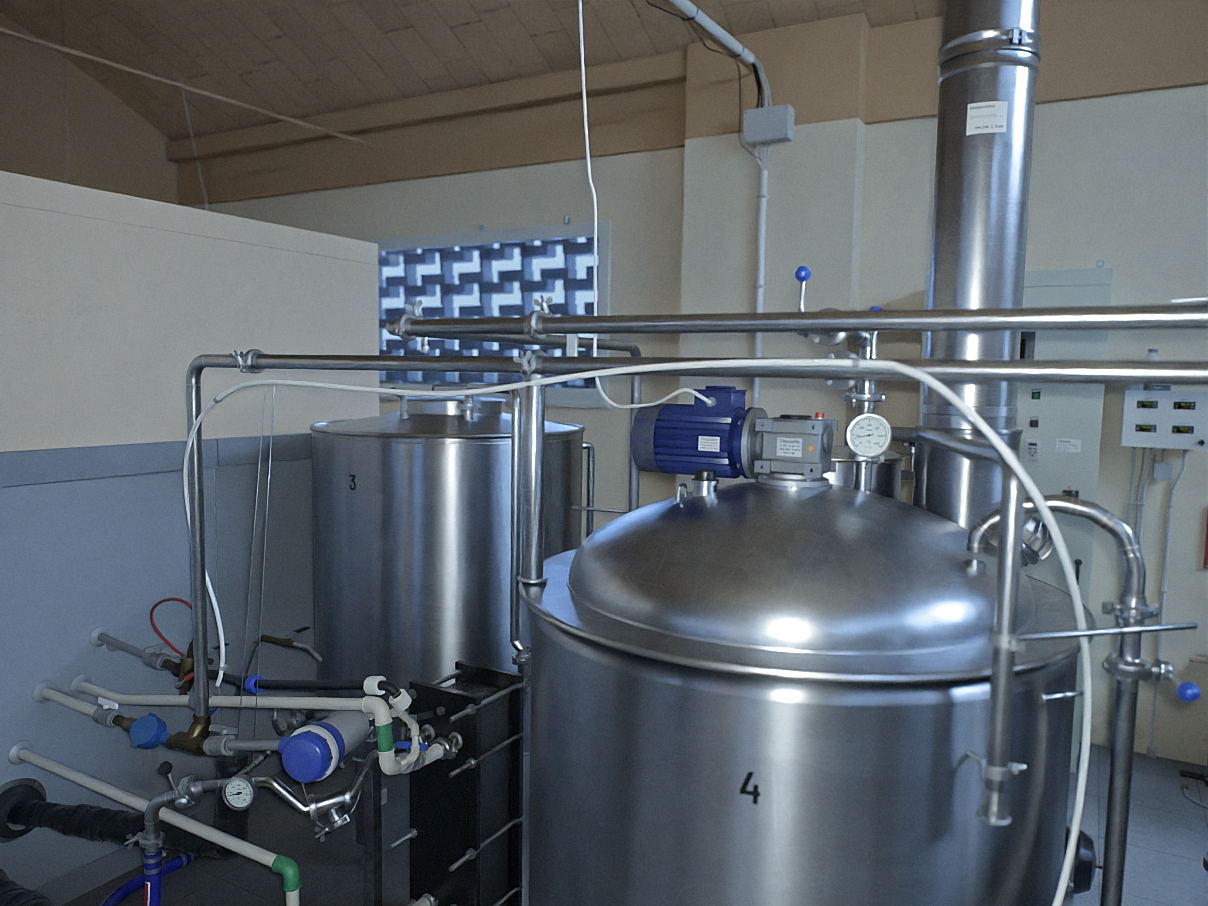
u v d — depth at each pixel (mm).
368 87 6222
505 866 2881
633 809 1541
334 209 6770
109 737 3101
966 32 1870
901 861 1425
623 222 5561
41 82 6593
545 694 1756
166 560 3252
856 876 1422
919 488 2007
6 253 2716
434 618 3060
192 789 2389
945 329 1479
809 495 1828
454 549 3047
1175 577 4243
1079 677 4075
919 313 1491
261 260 3538
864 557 1584
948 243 1924
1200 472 4163
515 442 2901
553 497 3249
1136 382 1348
